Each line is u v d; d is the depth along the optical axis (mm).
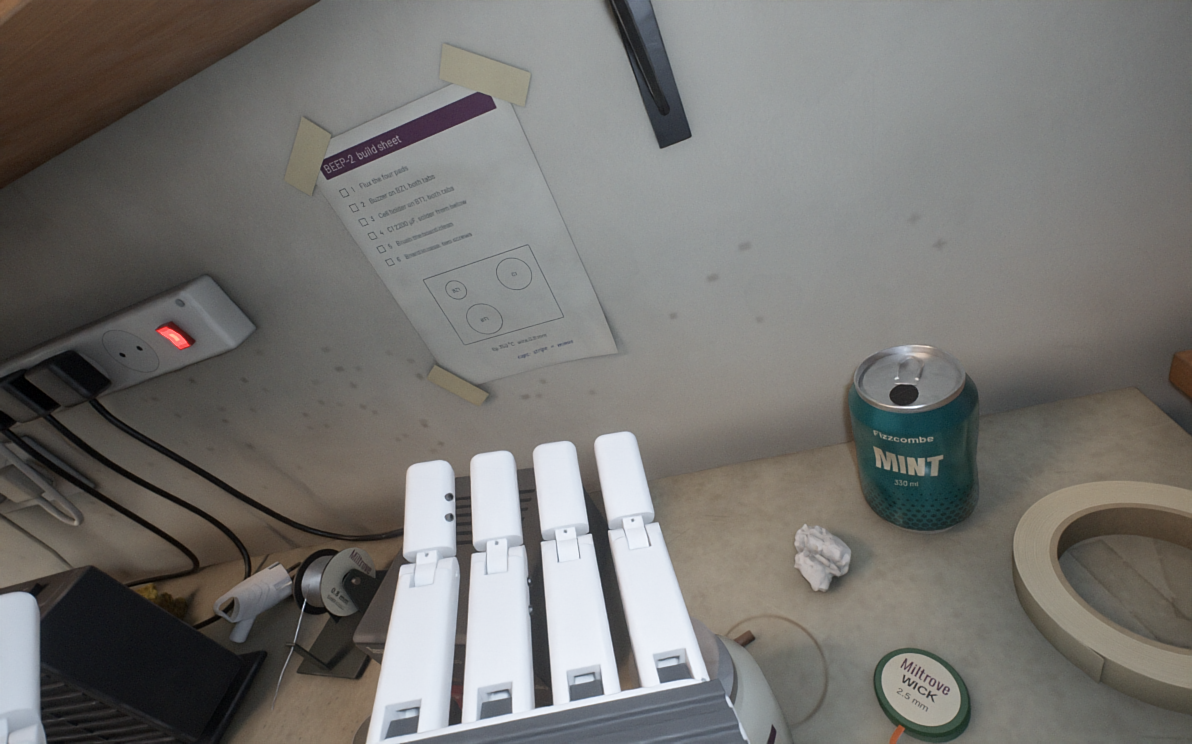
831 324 389
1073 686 259
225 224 390
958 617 300
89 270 428
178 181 373
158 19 207
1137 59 278
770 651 324
